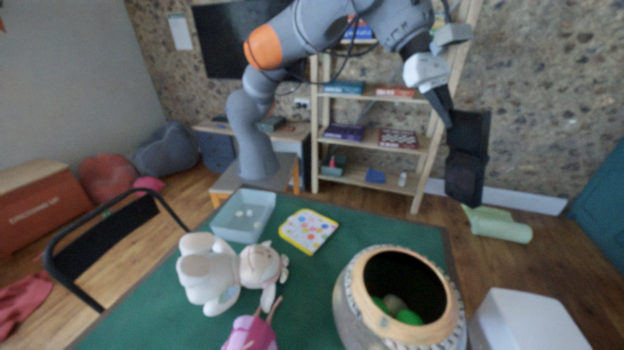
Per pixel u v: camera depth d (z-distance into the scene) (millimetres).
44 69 1843
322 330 479
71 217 1828
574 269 1385
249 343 374
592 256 1462
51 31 1841
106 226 802
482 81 1575
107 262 1503
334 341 461
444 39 349
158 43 2374
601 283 1302
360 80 1737
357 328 351
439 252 644
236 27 1854
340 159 2180
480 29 1442
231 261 542
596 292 1258
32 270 1455
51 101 1916
